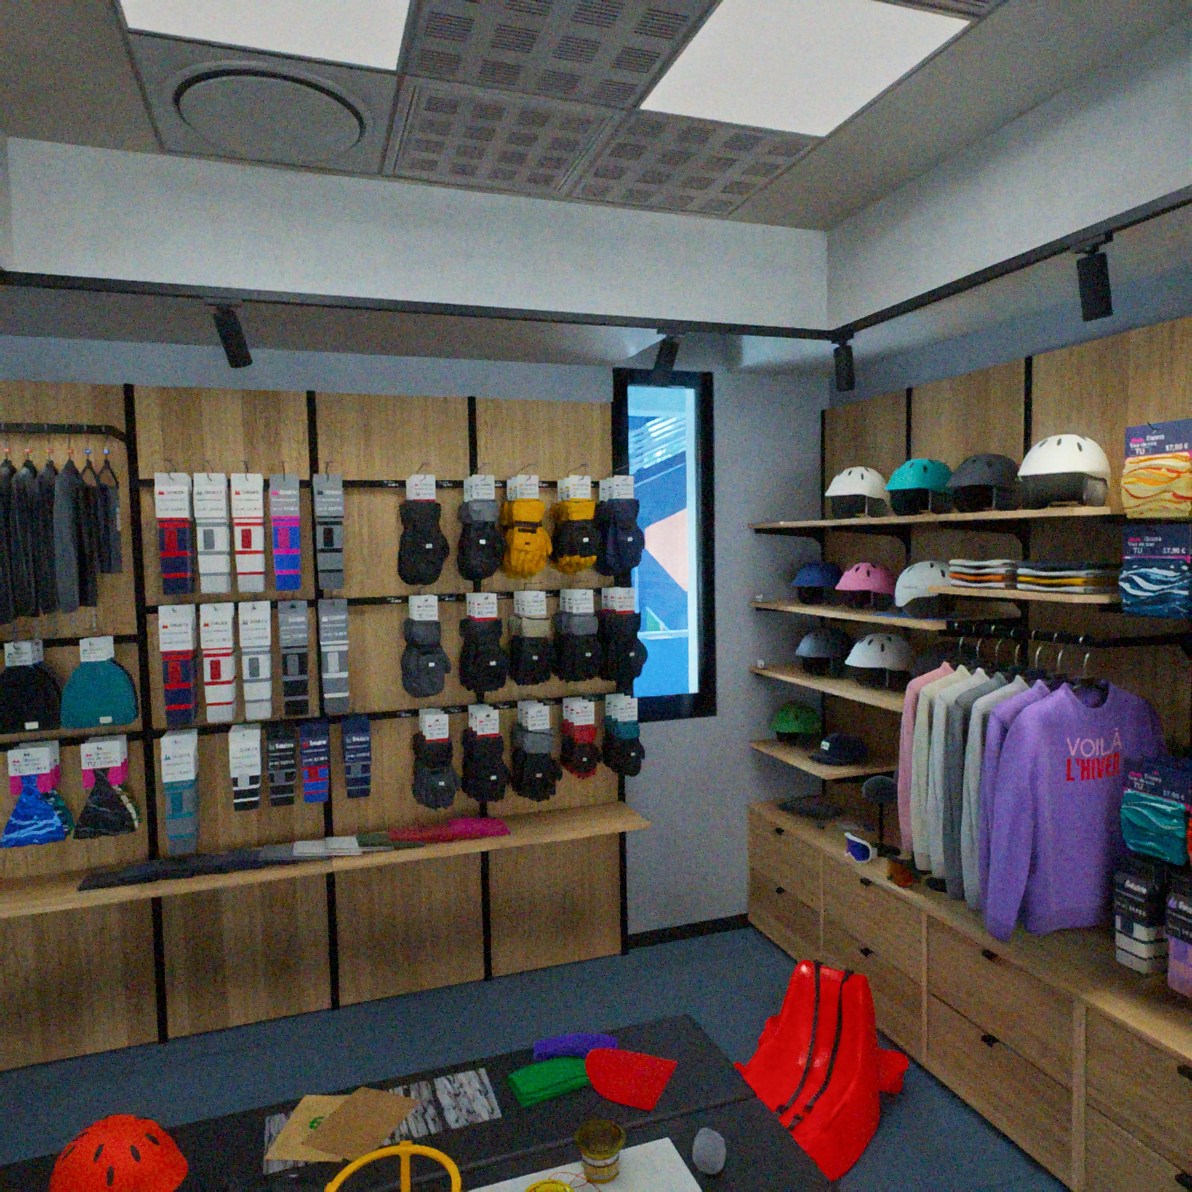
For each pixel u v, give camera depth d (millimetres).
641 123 2364
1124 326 2652
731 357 3877
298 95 2145
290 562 3093
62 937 3133
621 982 3630
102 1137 1779
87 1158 1746
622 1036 2454
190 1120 2820
